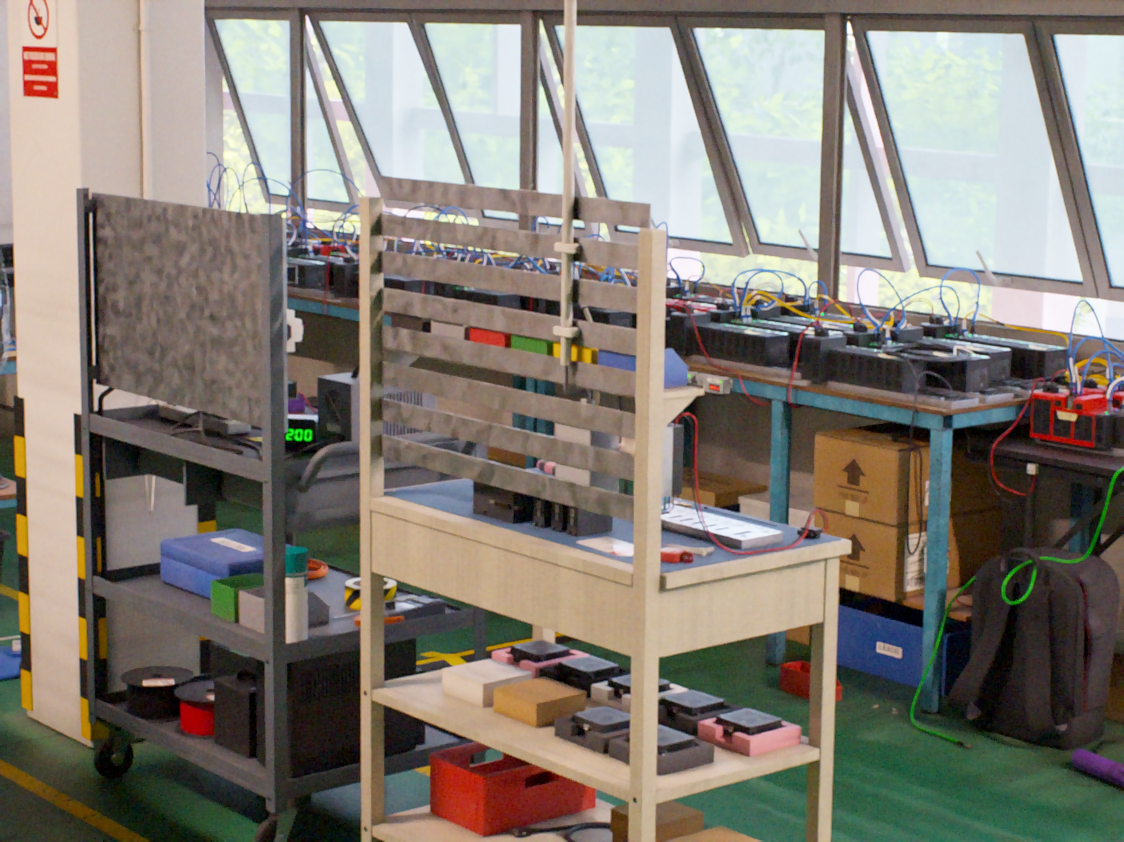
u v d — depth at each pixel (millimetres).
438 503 4674
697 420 7625
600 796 5440
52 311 5654
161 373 5169
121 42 5510
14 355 6727
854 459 6231
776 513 6468
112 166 5540
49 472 5749
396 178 4594
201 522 5826
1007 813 5355
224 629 5007
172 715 5435
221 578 5235
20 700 6141
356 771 5041
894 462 6119
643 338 4035
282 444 4802
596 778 4259
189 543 5449
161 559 5484
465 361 4479
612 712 4508
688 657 6622
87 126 5484
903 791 5498
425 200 4527
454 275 4479
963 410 6003
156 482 5733
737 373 6531
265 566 4847
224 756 5172
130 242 5218
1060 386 6266
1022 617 5855
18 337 5807
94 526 5465
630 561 4198
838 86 7080
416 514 4609
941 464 5987
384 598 5278
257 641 4907
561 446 4279
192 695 5327
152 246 5145
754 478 7445
